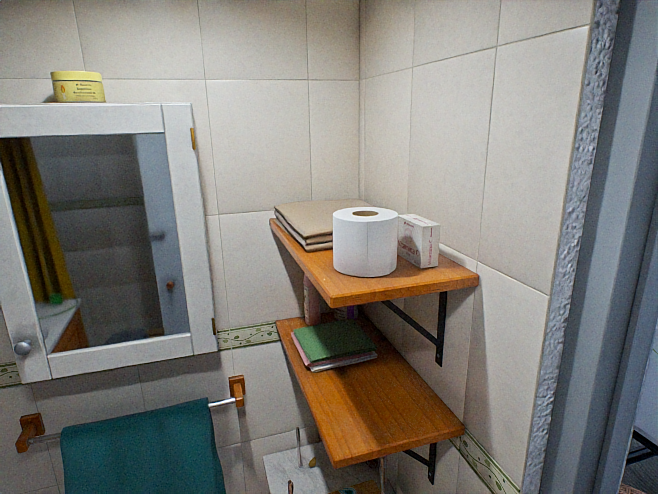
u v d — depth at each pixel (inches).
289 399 51.05
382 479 42.80
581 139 19.73
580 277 21.50
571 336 22.43
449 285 26.47
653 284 19.86
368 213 28.59
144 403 45.70
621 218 19.06
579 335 21.93
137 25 35.87
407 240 29.41
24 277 33.39
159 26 36.36
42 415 42.73
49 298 34.65
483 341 27.56
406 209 35.98
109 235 34.67
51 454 44.14
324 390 34.76
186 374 46.15
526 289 23.31
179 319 38.43
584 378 21.92
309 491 45.29
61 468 44.90
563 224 20.81
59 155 32.04
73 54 35.11
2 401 41.18
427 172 32.03
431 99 30.43
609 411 22.38
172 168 34.38
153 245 35.93
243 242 43.91
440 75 29.04
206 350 39.72
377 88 38.92
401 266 28.72
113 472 43.13
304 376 36.70
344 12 40.53
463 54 26.49
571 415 23.00
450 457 33.25
